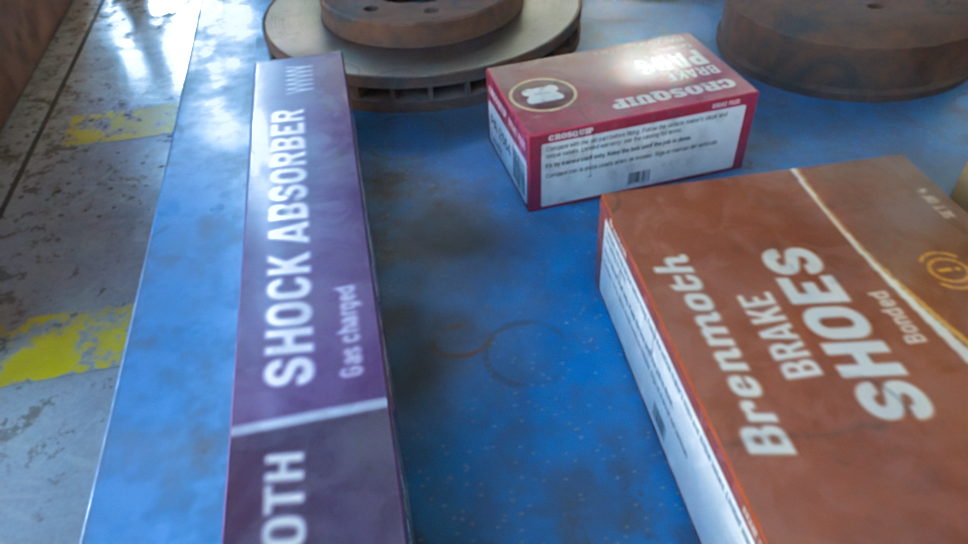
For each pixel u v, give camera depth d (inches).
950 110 25.55
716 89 22.06
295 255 16.97
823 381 13.45
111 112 45.18
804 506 11.64
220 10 35.96
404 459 16.13
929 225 16.55
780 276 15.58
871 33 25.15
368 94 27.84
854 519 11.44
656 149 22.22
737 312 14.86
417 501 15.35
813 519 11.47
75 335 30.80
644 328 15.98
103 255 34.75
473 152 25.28
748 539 11.86
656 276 15.78
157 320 19.86
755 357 13.95
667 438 15.42
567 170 21.83
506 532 14.72
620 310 17.78
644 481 15.41
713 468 12.97
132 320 19.95
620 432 16.36
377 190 23.89
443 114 27.34
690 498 14.47
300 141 20.75
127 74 49.05
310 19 30.95
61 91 47.60
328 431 13.19
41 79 49.08
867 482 11.90
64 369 29.40
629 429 16.40
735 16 28.30
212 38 33.53
